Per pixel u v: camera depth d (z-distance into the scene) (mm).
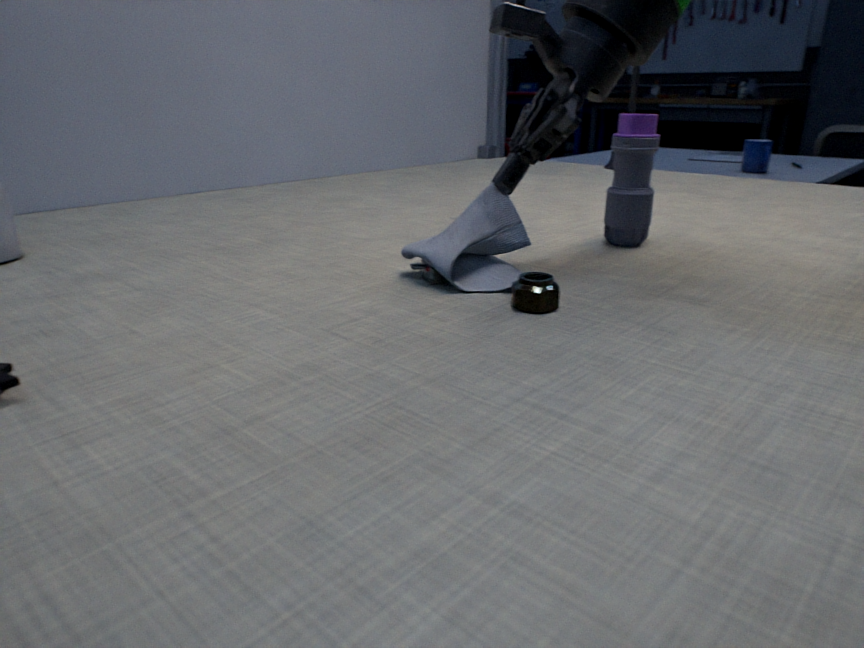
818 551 282
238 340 519
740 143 6251
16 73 992
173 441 370
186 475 337
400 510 309
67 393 428
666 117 5986
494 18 612
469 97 1784
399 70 1570
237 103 1276
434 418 396
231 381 446
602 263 746
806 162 2262
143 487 327
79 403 415
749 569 271
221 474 338
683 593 258
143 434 378
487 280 648
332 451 360
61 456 355
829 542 287
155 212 1056
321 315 576
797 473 339
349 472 340
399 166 1647
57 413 402
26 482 332
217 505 313
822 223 966
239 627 242
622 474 338
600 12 577
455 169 1616
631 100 1549
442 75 1685
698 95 6239
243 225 955
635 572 270
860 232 906
